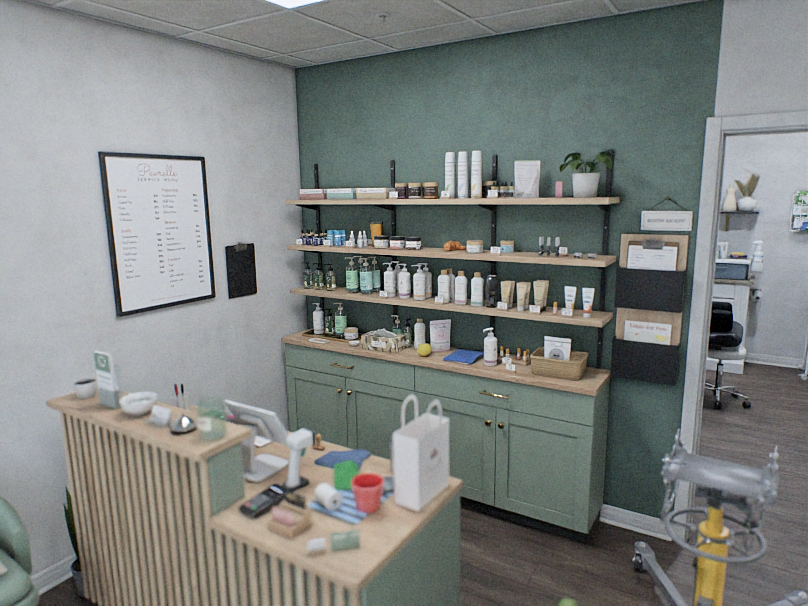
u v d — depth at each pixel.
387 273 3.367
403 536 1.730
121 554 2.208
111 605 2.321
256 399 3.697
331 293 3.559
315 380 3.652
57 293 2.579
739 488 1.995
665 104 2.628
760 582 2.611
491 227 3.170
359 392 3.483
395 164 3.448
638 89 2.677
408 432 1.950
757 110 2.447
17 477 2.504
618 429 3.001
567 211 2.949
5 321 2.409
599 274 2.917
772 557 2.785
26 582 2.030
